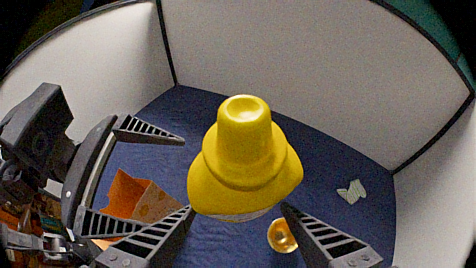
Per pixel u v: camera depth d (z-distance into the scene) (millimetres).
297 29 340
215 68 652
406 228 280
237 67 596
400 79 235
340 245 53
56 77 192
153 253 50
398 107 305
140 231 66
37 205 505
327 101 505
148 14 390
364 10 155
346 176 497
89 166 93
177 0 362
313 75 455
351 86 393
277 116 681
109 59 385
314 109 571
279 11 310
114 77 464
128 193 246
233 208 71
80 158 87
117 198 212
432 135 228
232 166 57
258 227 398
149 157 528
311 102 554
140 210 191
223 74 664
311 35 334
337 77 403
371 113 410
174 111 694
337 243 54
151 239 63
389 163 488
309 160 537
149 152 542
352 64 330
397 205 392
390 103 323
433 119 196
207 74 707
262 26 386
